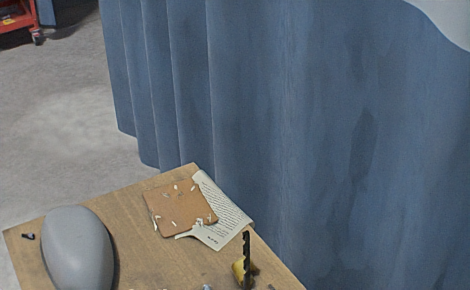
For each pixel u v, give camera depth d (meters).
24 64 3.128
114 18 1.951
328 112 0.929
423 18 0.715
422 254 0.805
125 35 1.796
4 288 1.773
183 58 1.428
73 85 2.891
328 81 0.899
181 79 1.466
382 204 0.941
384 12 0.780
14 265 0.825
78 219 0.825
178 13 1.359
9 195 2.174
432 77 0.704
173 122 1.732
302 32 0.900
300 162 1.035
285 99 1.088
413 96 0.782
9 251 0.849
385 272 0.969
